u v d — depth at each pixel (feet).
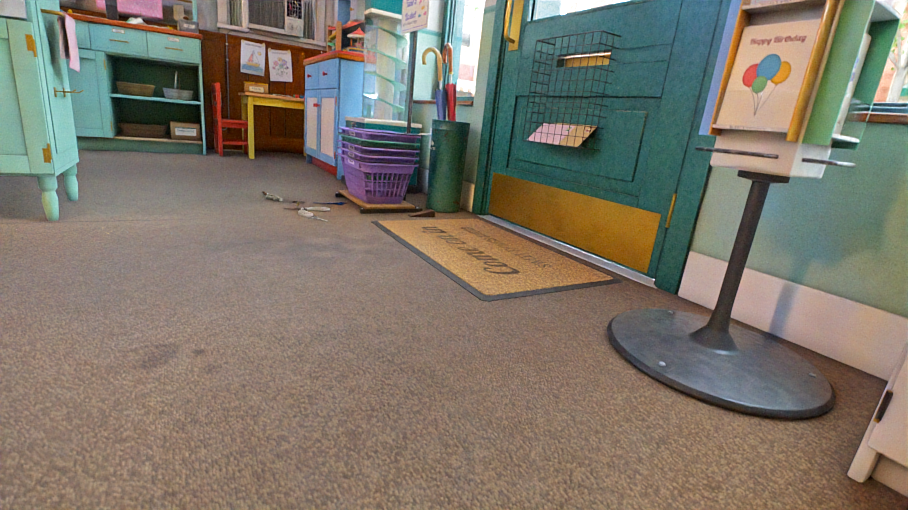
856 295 3.273
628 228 4.979
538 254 5.353
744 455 2.190
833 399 2.724
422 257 4.803
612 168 5.135
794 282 3.617
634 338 3.221
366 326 3.118
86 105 9.839
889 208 3.083
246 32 12.507
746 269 3.887
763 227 3.792
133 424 1.958
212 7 12.076
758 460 2.163
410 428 2.136
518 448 2.079
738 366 2.906
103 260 3.777
